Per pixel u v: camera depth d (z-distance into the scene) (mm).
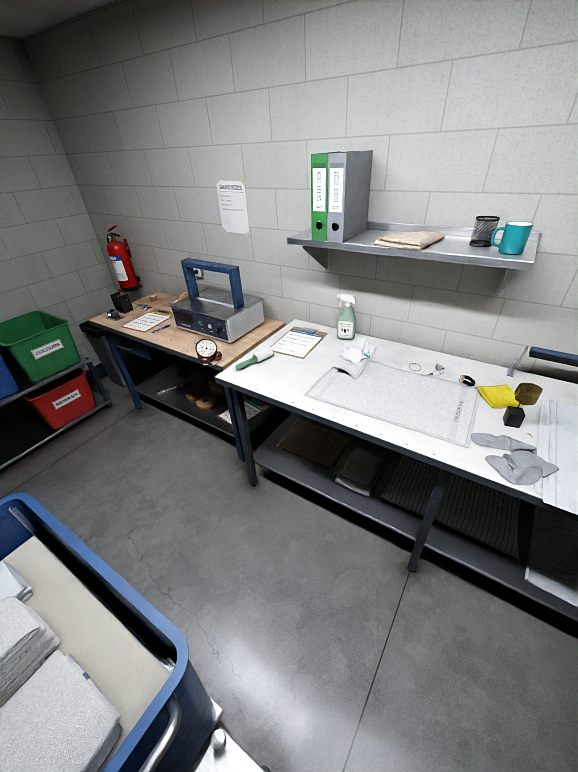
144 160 2154
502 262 1151
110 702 844
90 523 2012
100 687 915
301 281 1994
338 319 1817
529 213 1274
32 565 1198
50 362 2421
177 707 730
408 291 1680
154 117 1944
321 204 1381
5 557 1227
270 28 1408
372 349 1751
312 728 1266
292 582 1691
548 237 1281
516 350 1554
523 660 1402
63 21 1930
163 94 1835
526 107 1133
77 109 2233
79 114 2247
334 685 1364
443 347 1736
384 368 1611
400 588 1647
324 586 1669
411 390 1470
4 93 2170
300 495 2107
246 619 1568
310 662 1428
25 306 2601
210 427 2657
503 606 1565
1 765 740
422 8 1142
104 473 2322
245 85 1582
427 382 1514
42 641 952
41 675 869
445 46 1160
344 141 1482
